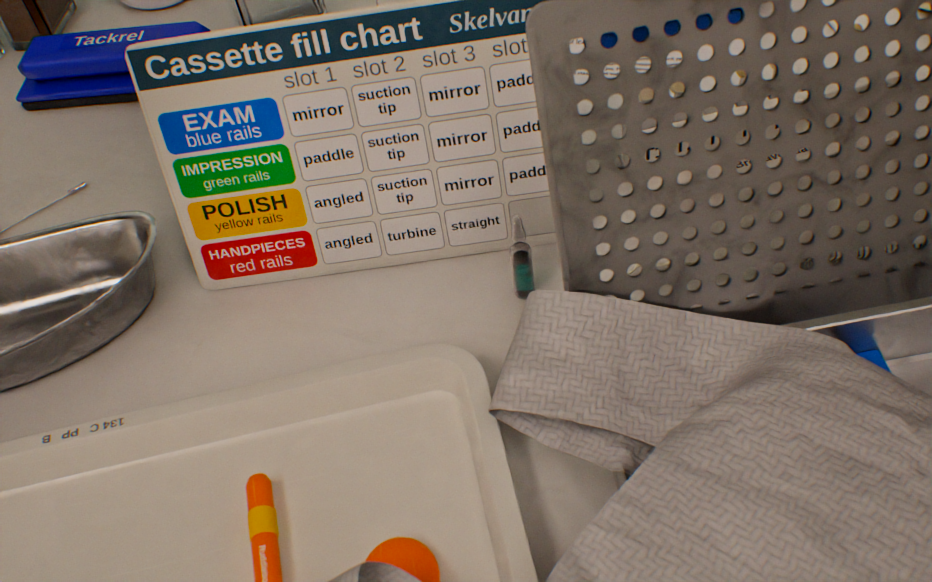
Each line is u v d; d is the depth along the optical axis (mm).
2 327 516
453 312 486
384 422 445
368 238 501
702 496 330
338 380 441
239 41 448
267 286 513
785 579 310
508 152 479
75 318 465
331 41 449
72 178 588
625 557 317
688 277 399
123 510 433
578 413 388
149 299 507
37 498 442
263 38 448
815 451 336
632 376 398
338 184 485
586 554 316
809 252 399
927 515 312
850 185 388
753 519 322
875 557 308
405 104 465
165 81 456
